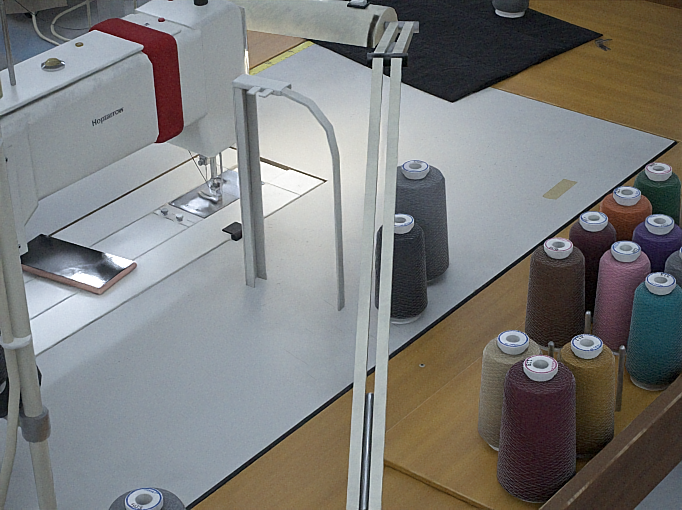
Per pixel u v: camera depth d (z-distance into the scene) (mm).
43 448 1389
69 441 1578
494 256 1857
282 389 1643
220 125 1902
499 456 1462
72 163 1722
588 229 1674
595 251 1670
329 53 2371
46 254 1873
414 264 1703
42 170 1690
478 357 1682
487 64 2314
